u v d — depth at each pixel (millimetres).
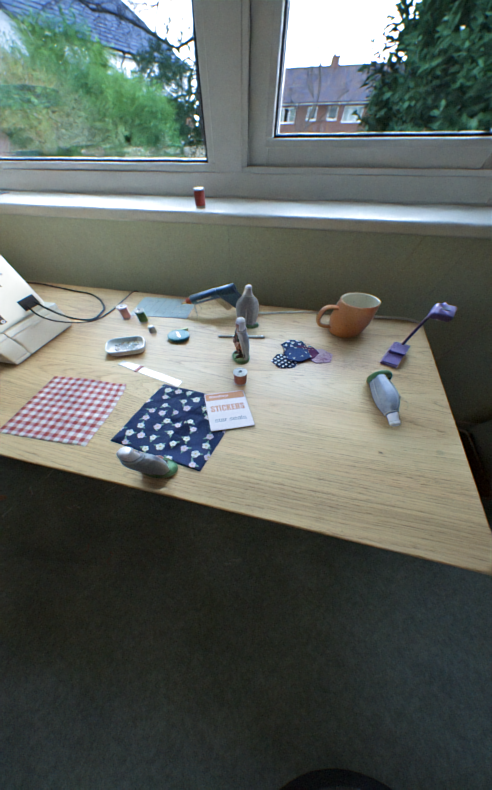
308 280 653
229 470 335
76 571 803
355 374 457
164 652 677
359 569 796
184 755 567
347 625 709
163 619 722
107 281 817
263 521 895
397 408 361
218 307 628
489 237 465
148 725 596
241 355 469
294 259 611
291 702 616
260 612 730
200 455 349
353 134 500
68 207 595
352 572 791
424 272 570
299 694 625
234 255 636
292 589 765
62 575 796
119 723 598
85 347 523
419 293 618
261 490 316
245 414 394
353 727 590
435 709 606
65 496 964
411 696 620
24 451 359
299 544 845
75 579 788
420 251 533
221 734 586
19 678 649
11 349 462
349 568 798
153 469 277
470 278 560
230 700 620
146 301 650
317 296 691
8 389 443
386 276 598
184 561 817
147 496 960
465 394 935
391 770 550
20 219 679
